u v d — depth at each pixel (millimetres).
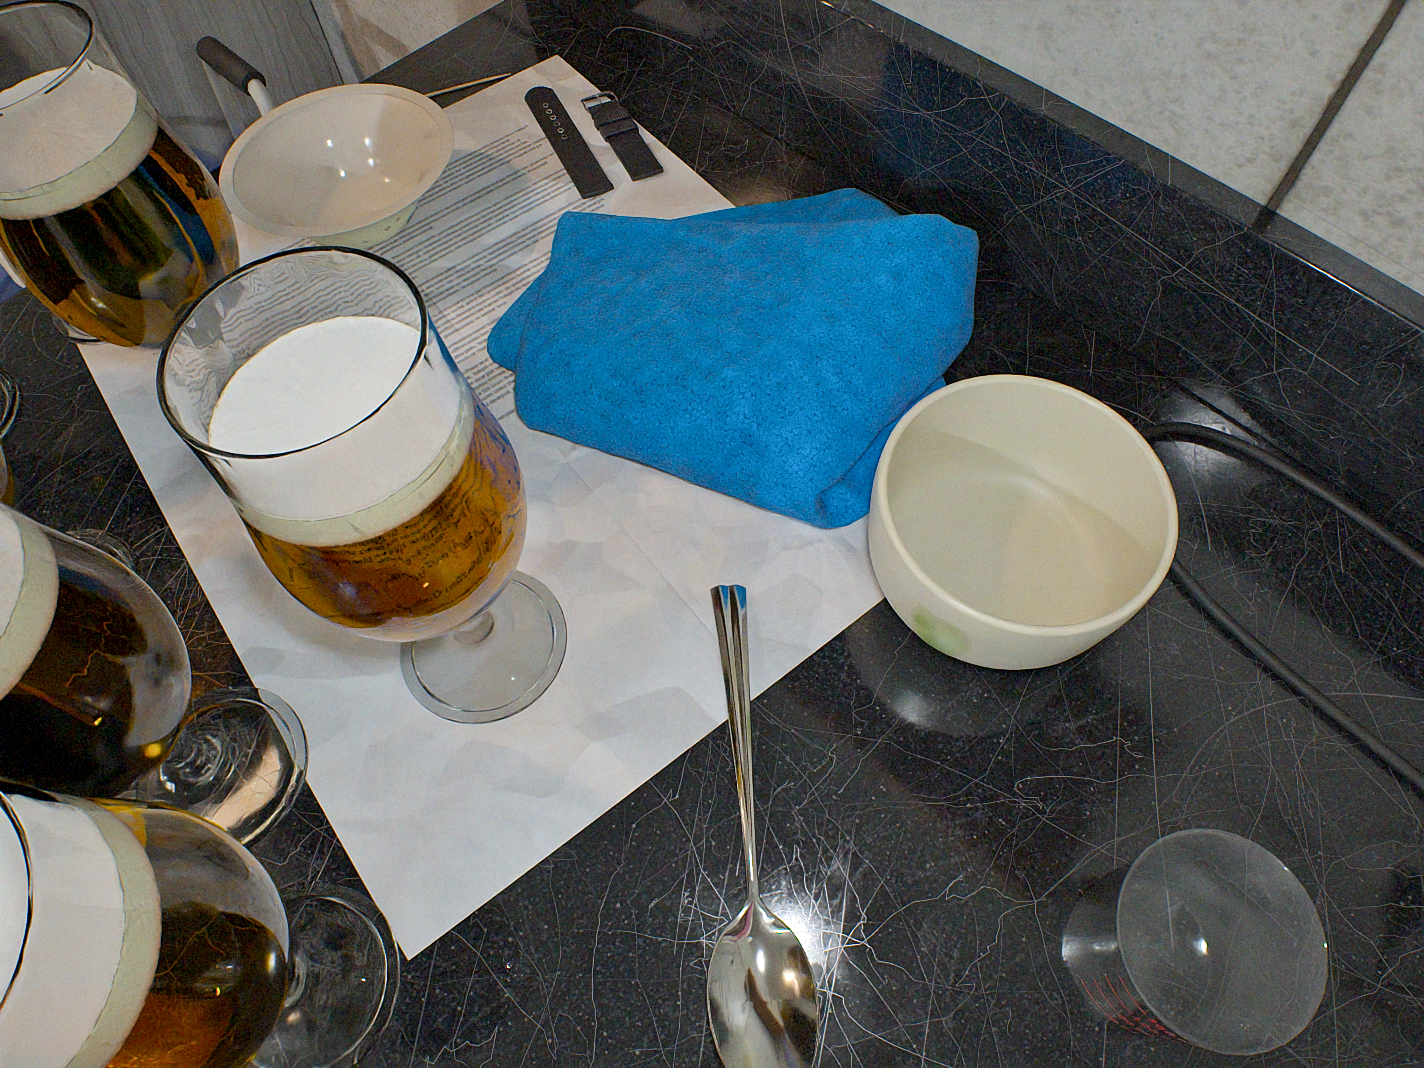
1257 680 387
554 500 436
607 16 594
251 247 523
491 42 613
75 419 467
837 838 360
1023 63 426
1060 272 470
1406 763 362
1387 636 395
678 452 413
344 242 491
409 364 257
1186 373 454
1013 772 371
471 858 358
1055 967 335
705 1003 332
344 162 528
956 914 345
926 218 427
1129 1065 318
